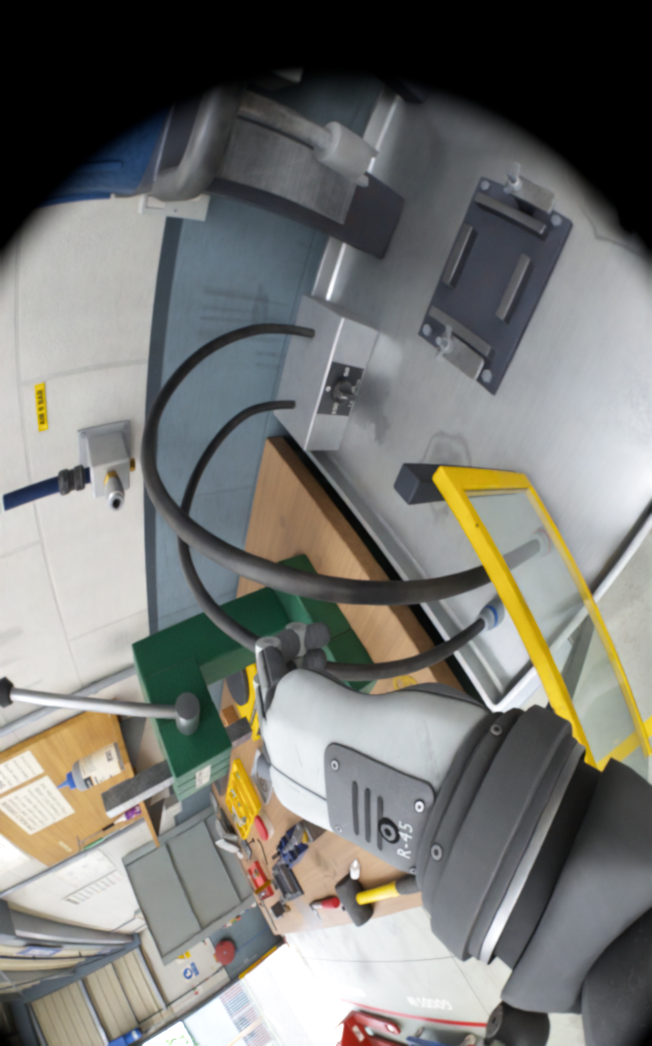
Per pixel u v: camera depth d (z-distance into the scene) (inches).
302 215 11.18
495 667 16.87
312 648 7.47
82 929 85.53
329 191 10.60
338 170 5.96
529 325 10.83
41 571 18.53
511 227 9.22
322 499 22.79
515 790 2.65
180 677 17.67
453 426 15.40
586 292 8.29
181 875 68.06
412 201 12.28
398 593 7.76
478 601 16.86
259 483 27.12
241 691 32.20
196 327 16.17
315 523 22.80
